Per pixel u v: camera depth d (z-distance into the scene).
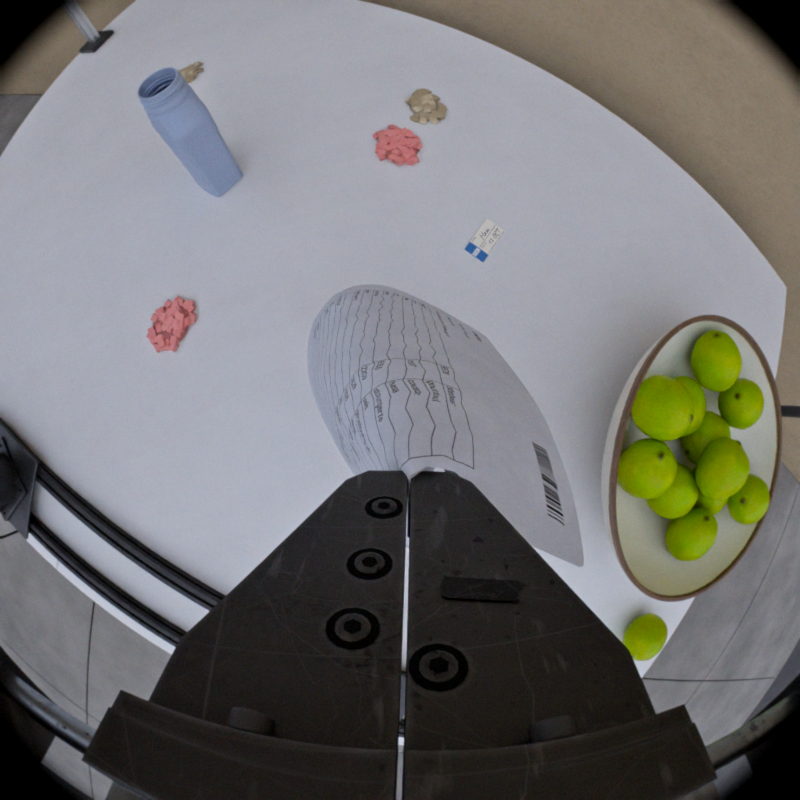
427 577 0.061
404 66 0.379
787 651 1.359
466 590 0.057
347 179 0.376
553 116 0.396
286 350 0.373
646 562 0.362
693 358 0.345
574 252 0.398
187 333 0.364
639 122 0.455
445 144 0.384
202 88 0.357
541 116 0.394
